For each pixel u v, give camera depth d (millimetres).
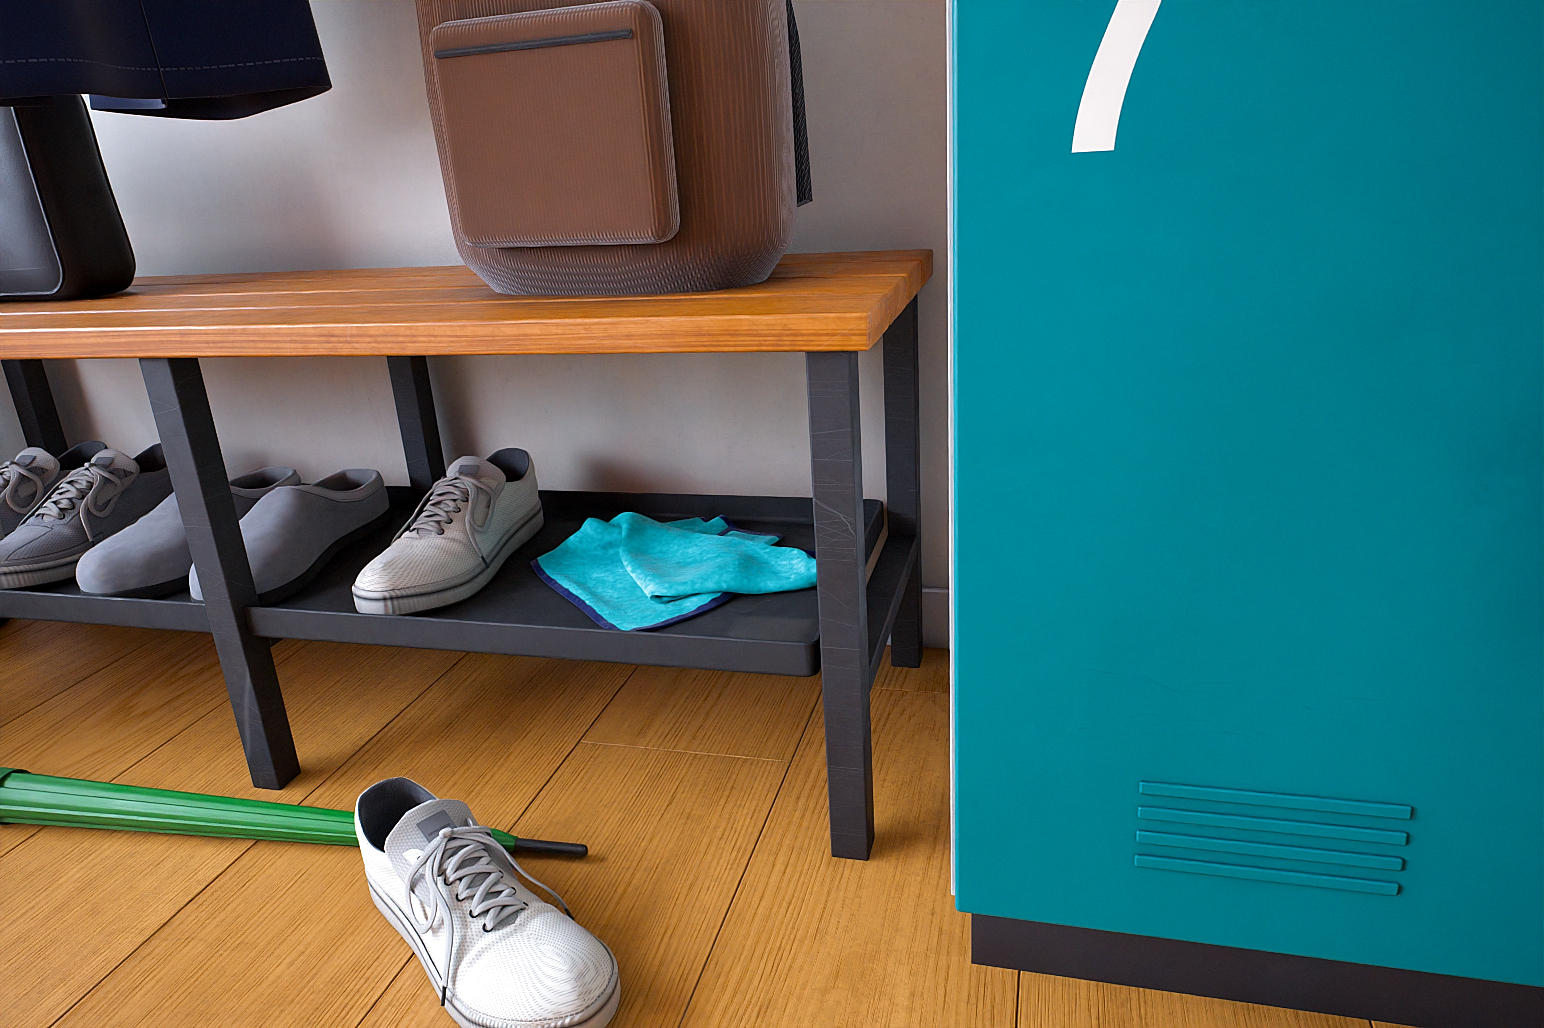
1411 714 514
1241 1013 646
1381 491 483
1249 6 431
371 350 748
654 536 999
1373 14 422
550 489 1183
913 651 1077
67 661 1226
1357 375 469
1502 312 446
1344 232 451
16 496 1126
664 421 1118
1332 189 446
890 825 842
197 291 1007
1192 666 535
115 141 1174
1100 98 457
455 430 1189
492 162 752
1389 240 447
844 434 688
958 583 553
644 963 717
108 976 737
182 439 833
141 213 1198
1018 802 589
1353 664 513
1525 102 419
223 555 869
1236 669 529
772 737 977
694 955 721
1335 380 472
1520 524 472
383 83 1069
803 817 859
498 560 996
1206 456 497
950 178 503
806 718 1005
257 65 864
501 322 714
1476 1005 613
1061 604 542
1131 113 456
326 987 714
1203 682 536
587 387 1128
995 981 682
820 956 713
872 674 792
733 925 746
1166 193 463
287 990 714
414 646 858
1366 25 423
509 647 832
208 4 842
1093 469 513
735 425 1098
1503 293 443
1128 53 448
